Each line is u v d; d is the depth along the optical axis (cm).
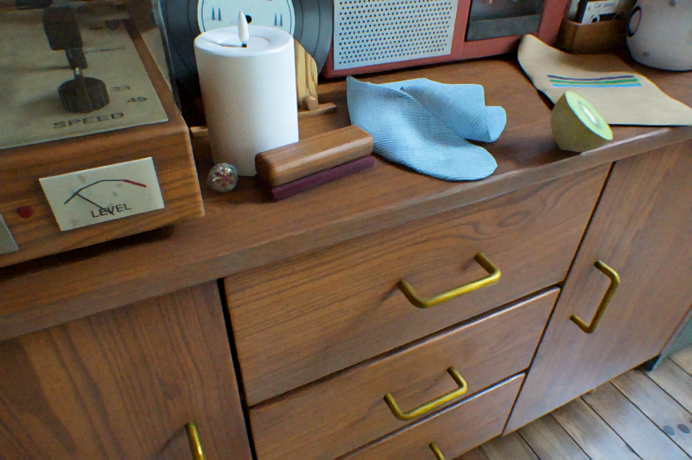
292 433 51.2
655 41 59.7
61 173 27.1
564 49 67.2
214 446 46.1
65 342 31.8
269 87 35.9
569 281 60.3
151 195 30.1
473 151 43.2
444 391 62.1
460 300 51.2
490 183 40.4
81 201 28.3
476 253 47.5
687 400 107.9
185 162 30.0
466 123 43.4
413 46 57.7
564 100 42.3
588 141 41.4
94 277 30.0
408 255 42.9
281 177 36.2
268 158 36.2
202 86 37.0
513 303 58.3
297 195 37.7
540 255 53.4
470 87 44.6
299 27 47.1
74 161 27.0
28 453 35.9
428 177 40.2
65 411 35.2
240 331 38.7
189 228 34.1
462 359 59.3
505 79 58.8
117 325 32.9
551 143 45.5
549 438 100.2
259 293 37.2
